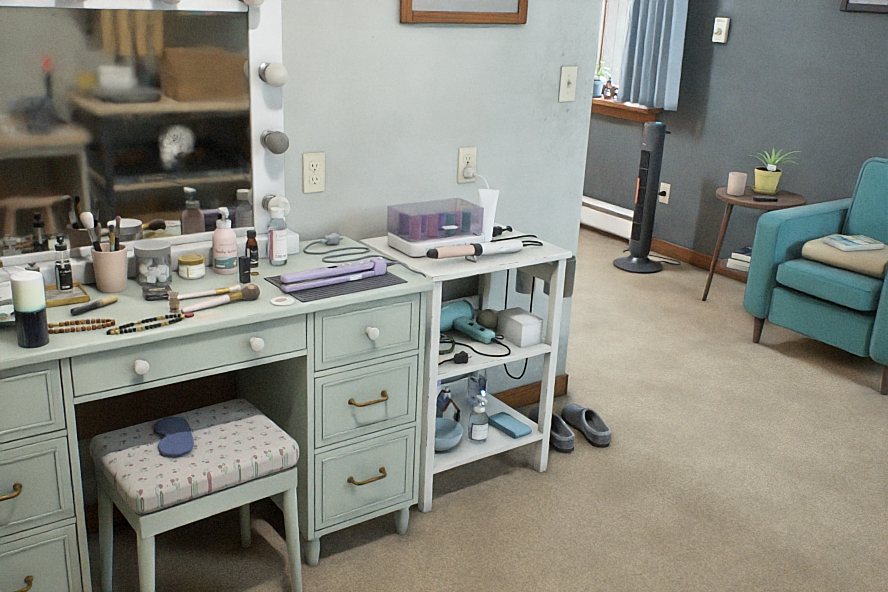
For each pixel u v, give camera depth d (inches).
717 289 186.46
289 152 98.22
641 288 184.92
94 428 93.81
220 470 78.45
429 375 98.53
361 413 90.59
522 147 116.94
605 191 220.87
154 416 97.28
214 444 81.89
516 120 115.02
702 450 121.51
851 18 163.55
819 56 169.67
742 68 183.68
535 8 111.42
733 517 106.54
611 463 117.10
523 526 102.77
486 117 112.14
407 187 108.49
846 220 157.42
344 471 91.59
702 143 194.72
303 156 99.18
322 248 99.08
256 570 93.26
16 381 70.09
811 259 148.03
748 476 115.62
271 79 87.87
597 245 213.68
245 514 95.07
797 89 174.38
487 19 106.79
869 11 159.88
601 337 158.44
